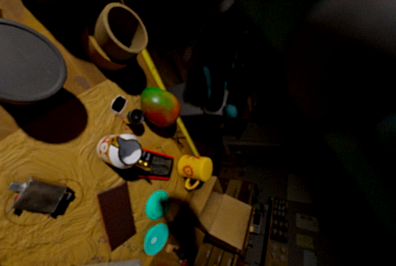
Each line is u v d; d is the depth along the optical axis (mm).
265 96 84
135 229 331
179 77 1770
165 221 436
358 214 1541
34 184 172
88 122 257
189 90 61
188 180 502
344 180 2094
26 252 175
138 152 286
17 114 174
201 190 581
